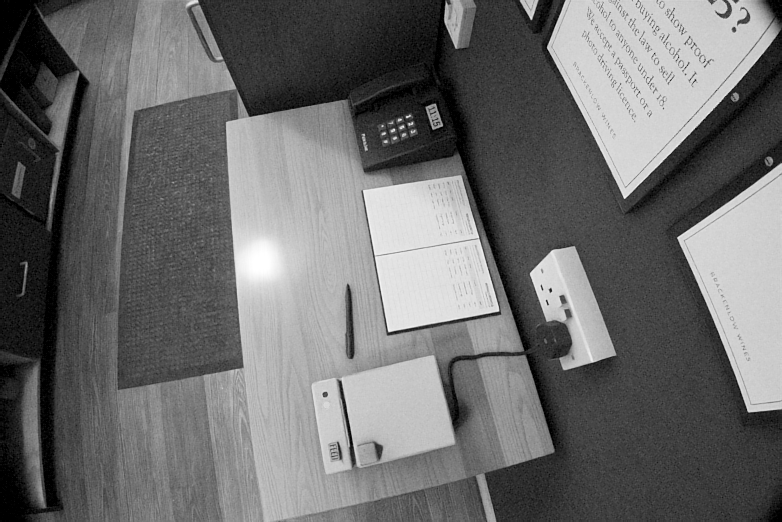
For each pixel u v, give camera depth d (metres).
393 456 0.519
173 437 1.462
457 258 0.745
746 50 0.211
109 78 2.120
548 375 0.664
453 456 0.633
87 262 1.711
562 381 0.614
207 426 1.482
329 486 0.614
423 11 0.755
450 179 0.806
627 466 0.464
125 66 2.153
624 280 0.415
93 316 1.623
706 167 0.281
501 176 0.696
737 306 0.264
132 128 1.981
